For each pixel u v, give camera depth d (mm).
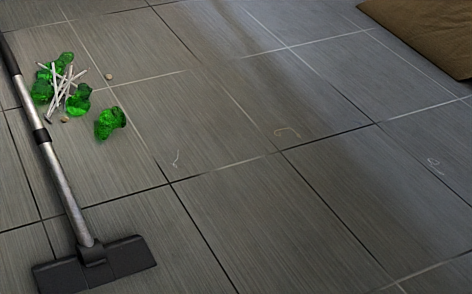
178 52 756
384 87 702
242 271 481
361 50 770
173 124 635
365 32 809
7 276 472
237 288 468
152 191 553
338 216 533
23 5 851
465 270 487
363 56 758
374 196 554
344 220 529
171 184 561
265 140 617
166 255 493
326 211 537
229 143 612
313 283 473
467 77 699
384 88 700
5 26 800
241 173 576
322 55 758
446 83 712
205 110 657
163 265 484
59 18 822
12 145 601
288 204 543
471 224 529
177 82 700
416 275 482
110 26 806
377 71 730
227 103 669
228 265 486
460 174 582
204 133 624
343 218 531
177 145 607
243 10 854
